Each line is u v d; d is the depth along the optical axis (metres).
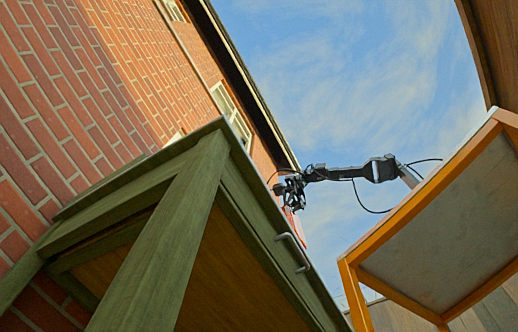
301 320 0.603
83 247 0.517
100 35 1.219
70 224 0.547
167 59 1.945
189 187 0.312
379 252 0.579
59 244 0.508
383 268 0.602
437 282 0.626
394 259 0.589
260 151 4.546
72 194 0.753
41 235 0.604
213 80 3.710
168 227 0.244
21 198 0.590
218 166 0.424
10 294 0.432
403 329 1.808
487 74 1.539
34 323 0.489
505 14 1.157
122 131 1.117
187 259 0.247
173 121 1.624
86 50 1.073
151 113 1.414
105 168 0.935
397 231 0.523
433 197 0.486
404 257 0.586
